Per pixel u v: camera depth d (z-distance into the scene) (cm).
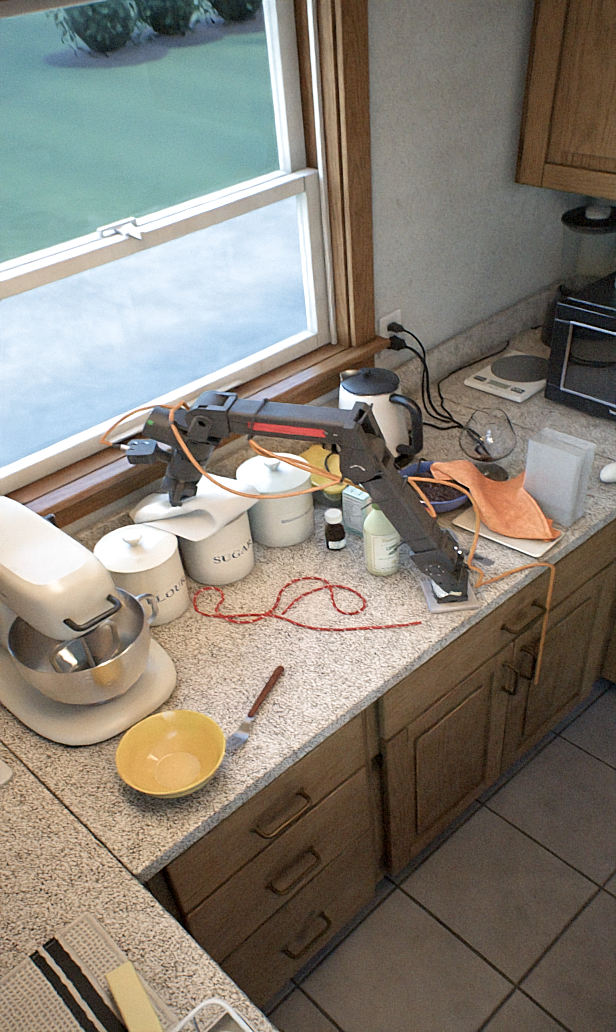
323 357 196.4
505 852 216.7
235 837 142.0
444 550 152.0
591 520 178.4
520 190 213.7
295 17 160.1
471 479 179.5
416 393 222.2
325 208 178.7
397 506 147.1
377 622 159.8
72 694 135.3
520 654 189.0
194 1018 99.9
